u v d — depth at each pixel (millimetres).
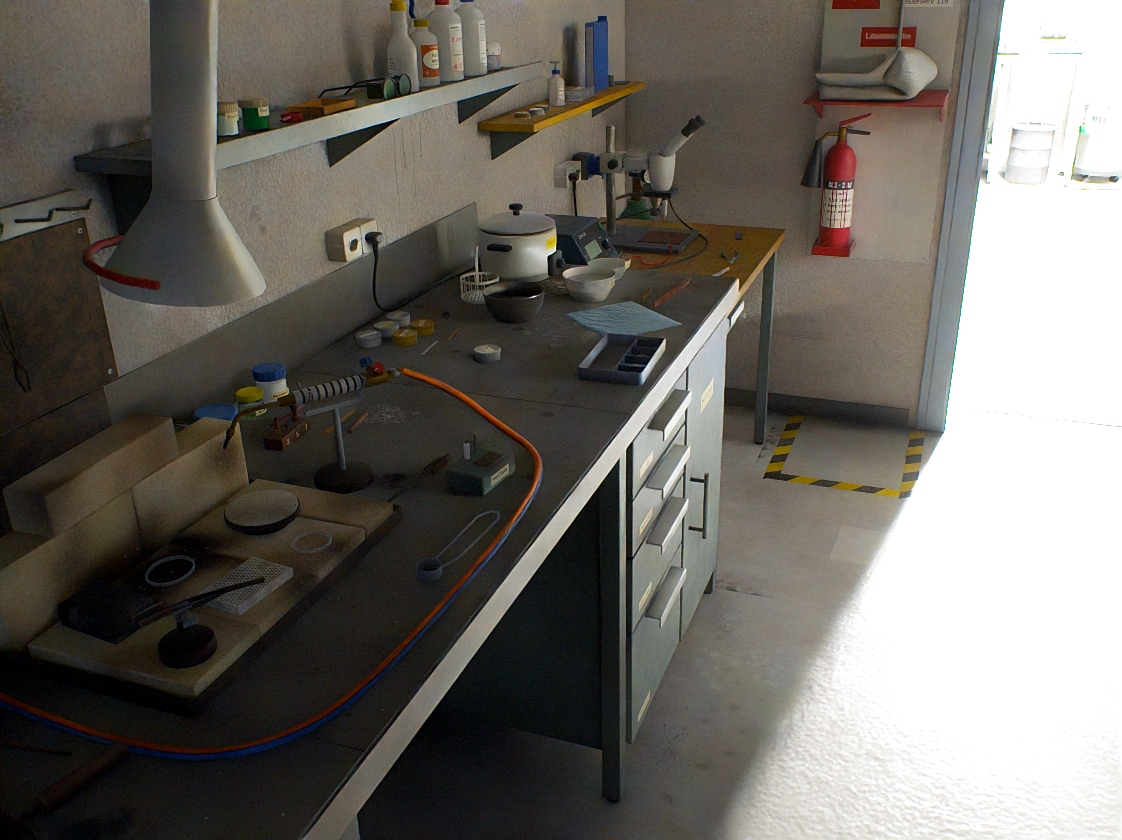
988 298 5201
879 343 3753
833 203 3495
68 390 1510
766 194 3691
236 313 1853
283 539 1360
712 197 3765
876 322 3728
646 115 3735
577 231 2858
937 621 2726
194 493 1434
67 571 1236
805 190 3636
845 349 3808
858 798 2166
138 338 1636
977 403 4003
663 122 3723
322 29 1986
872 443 3713
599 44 3120
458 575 1333
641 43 3642
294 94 1930
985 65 3273
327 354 2092
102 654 1141
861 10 3345
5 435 1415
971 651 2607
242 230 1840
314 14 1956
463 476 1523
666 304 2338
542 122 2644
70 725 1070
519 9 2805
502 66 2751
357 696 1108
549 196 3179
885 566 2973
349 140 2022
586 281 2315
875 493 3372
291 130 1604
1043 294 5239
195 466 1428
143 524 1349
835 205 3495
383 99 1983
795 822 2110
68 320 1494
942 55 3311
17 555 1176
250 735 1066
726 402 4054
